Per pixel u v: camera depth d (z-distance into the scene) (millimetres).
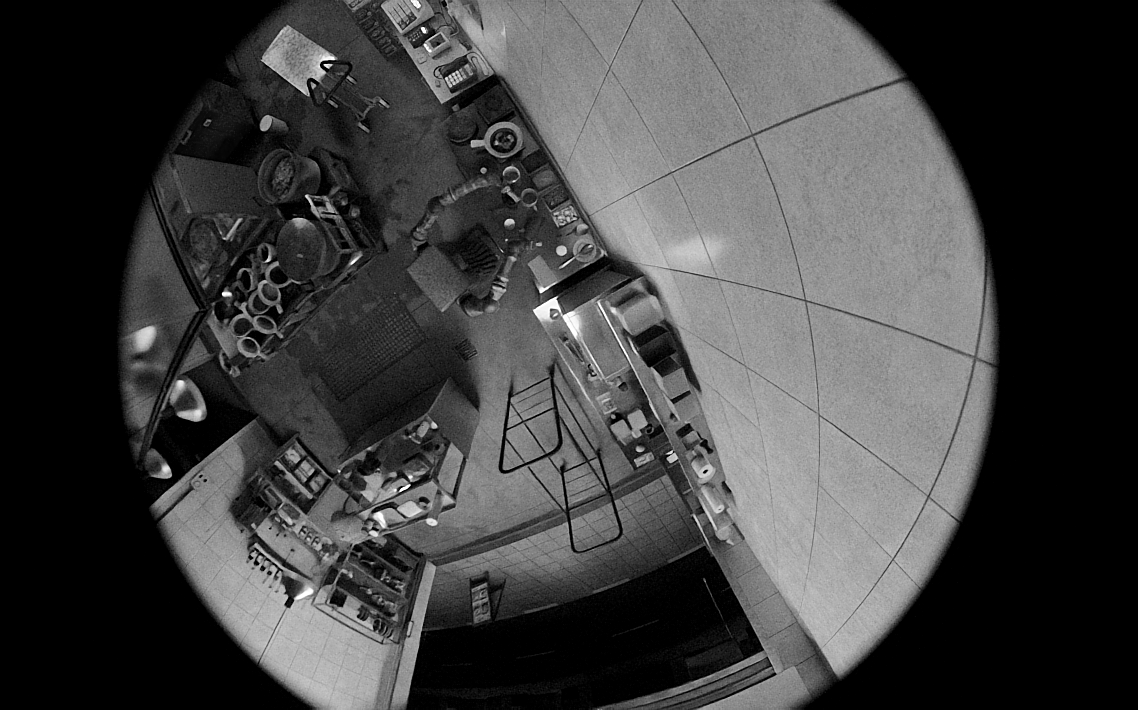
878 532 387
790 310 491
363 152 2166
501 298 2747
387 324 2724
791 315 495
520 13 645
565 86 802
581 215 1745
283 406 2908
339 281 2185
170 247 536
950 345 180
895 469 320
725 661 1391
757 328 649
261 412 2908
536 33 676
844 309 349
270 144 1952
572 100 836
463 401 2816
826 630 791
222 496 1931
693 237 722
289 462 2780
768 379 708
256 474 2238
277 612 1712
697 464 1690
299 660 1514
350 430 3078
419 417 2140
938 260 167
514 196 1378
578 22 480
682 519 4049
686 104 421
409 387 2958
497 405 3102
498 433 3218
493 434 3218
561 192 1675
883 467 352
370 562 3090
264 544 2096
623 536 4036
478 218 2494
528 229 1647
